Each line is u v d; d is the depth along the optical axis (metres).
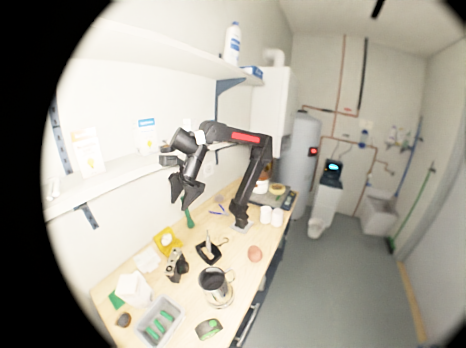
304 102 1.846
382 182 1.852
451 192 0.807
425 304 0.639
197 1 0.316
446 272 0.597
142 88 0.313
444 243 0.742
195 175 0.369
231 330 0.246
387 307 0.800
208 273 0.330
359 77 1.476
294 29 1.367
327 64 1.546
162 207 0.507
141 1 0.151
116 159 0.278
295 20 1.166
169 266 0.325
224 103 0.768
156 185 0.467
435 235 0.888
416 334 0.482
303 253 1.473
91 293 0.150
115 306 0.168
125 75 0.240
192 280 0.359
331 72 1.574
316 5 0.855
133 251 0.360
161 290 0.288
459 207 0.679
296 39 1.518
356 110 1.655
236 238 0.577
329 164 1.849
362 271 1.223
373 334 0.610
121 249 0.310
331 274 1.218
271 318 0.805
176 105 0.474
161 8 0.221
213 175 0.837
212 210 0.725
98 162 0.182
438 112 0.958
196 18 0.364
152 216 0.457
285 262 1.346
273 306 0.903
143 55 0.223
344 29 1.154
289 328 0.736
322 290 1.056
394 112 1.471
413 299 0.791
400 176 1.718
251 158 0.583
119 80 0.229
